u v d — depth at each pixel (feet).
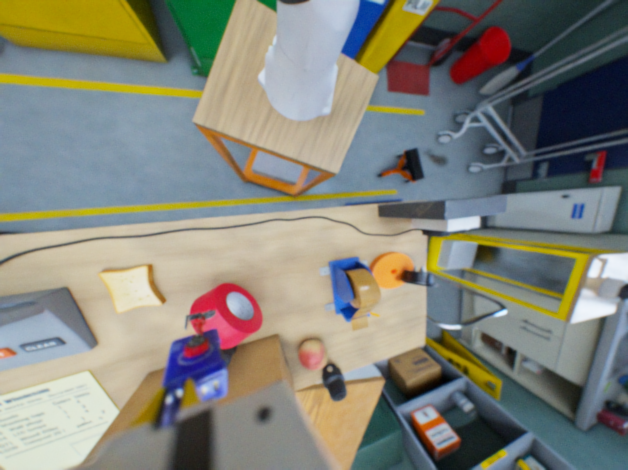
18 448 1.113
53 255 0.990
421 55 4.271
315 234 1.412
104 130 2.955
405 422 3.874
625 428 3.725
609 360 3.573
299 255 1.408
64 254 1.003
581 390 4.761
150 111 3.073
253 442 0.188
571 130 4.469
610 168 4.122
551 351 4.373
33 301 0.885
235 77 1.236
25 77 2.606
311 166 1.544
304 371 1.645
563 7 3.651
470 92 4.877
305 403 2.045
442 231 1.176
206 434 0.192
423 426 3.954
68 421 1.163
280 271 1.389
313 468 0.165
